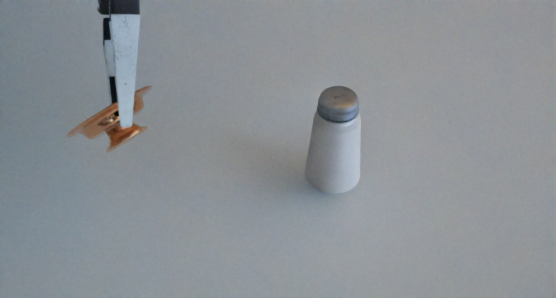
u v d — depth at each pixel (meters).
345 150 0.767
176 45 0.985
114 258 0.745
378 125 0.884
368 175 0.828
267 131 0.875
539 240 0.769
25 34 0.996
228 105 0.905
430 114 0.899
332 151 0.767
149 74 0.943
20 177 0.818
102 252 0.750
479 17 1.039
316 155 0.781
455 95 0.924
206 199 0.801
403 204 0.800
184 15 1.031
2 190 0.805
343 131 0.753
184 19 1.025
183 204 0.795
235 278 0.731
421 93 0.926
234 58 0.968
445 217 0.788
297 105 0.907
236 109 0.900
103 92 0.918
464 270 0.742
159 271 0.735
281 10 1.043
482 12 1.047
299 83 0.935
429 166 0.839
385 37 1.004
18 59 0.959
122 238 0.763
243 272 0.736
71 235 0.764
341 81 0.939
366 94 0.923
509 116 0.899
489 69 0.960
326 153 0.771
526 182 0.825
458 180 0.825
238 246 0.758
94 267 0.737
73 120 0.882
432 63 0.967
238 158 0.843
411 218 0.787
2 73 0.940
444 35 1.009
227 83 0.933
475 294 0.722
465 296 0.720
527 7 1.057
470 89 0.932
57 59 0.961
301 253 0.753
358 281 0.731
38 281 0.725
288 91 0.924
